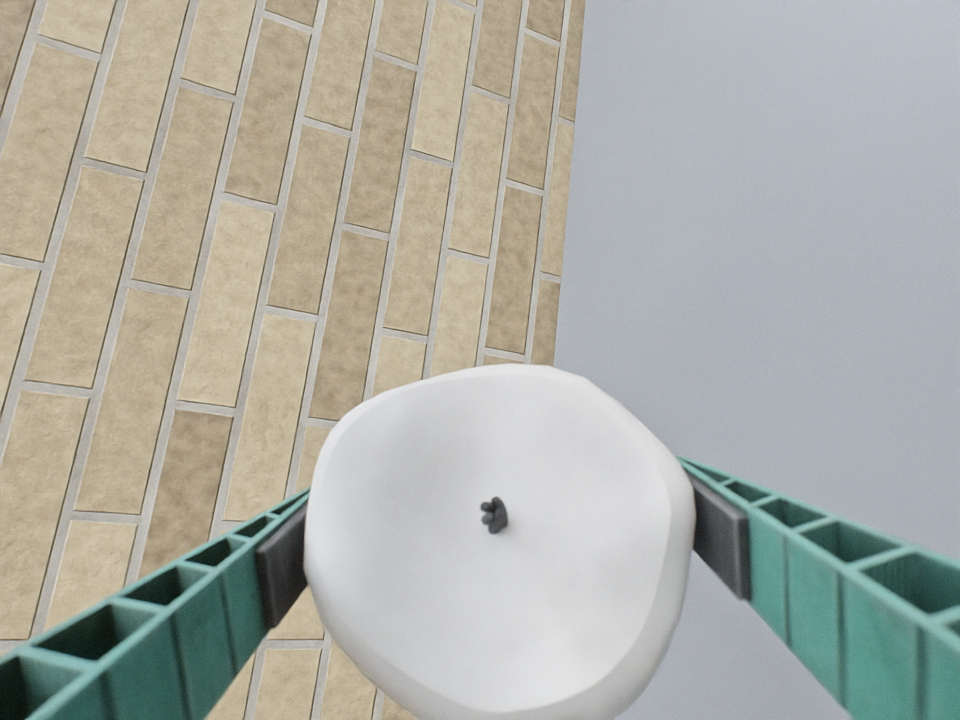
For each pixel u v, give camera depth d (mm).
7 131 460
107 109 488
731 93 331
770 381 263
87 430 455
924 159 207
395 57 594
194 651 58
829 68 260
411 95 596
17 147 461
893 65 227
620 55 503
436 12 619
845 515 214
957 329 186
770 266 275
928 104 209
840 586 51
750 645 248
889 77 228
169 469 473
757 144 300
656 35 440
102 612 58
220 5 534
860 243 228
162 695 52
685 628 291
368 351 546
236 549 76
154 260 488
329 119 560
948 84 203
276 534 79
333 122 561
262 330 513
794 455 242
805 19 281
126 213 484
